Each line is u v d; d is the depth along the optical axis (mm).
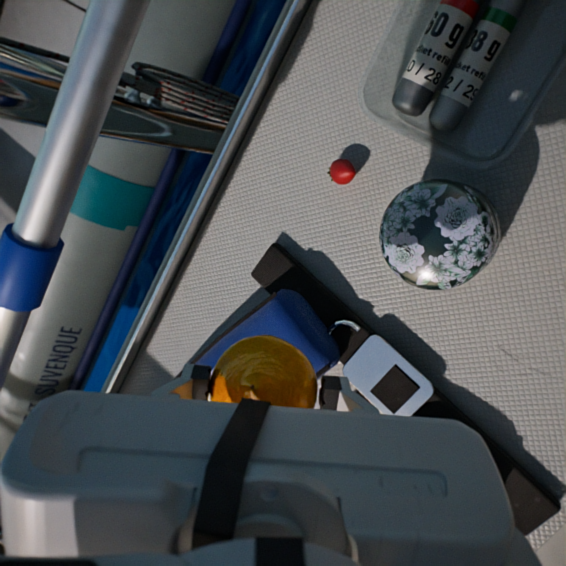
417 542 177
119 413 219
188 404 231
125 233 1593
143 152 1469
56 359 1715
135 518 168
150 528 170
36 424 201
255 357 269
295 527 181
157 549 173
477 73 399
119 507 166
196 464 200
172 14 1309
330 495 183
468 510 190
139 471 193
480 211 360
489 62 398
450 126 416
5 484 169
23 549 172
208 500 172
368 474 206
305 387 272
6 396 1772
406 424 236
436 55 406
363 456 212
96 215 1521
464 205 361
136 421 216
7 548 178
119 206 1528
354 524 178
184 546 184
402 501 190
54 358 1734
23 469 174
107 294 1702
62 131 300
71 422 210
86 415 215
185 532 182
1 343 359
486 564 182
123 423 213
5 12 1968
